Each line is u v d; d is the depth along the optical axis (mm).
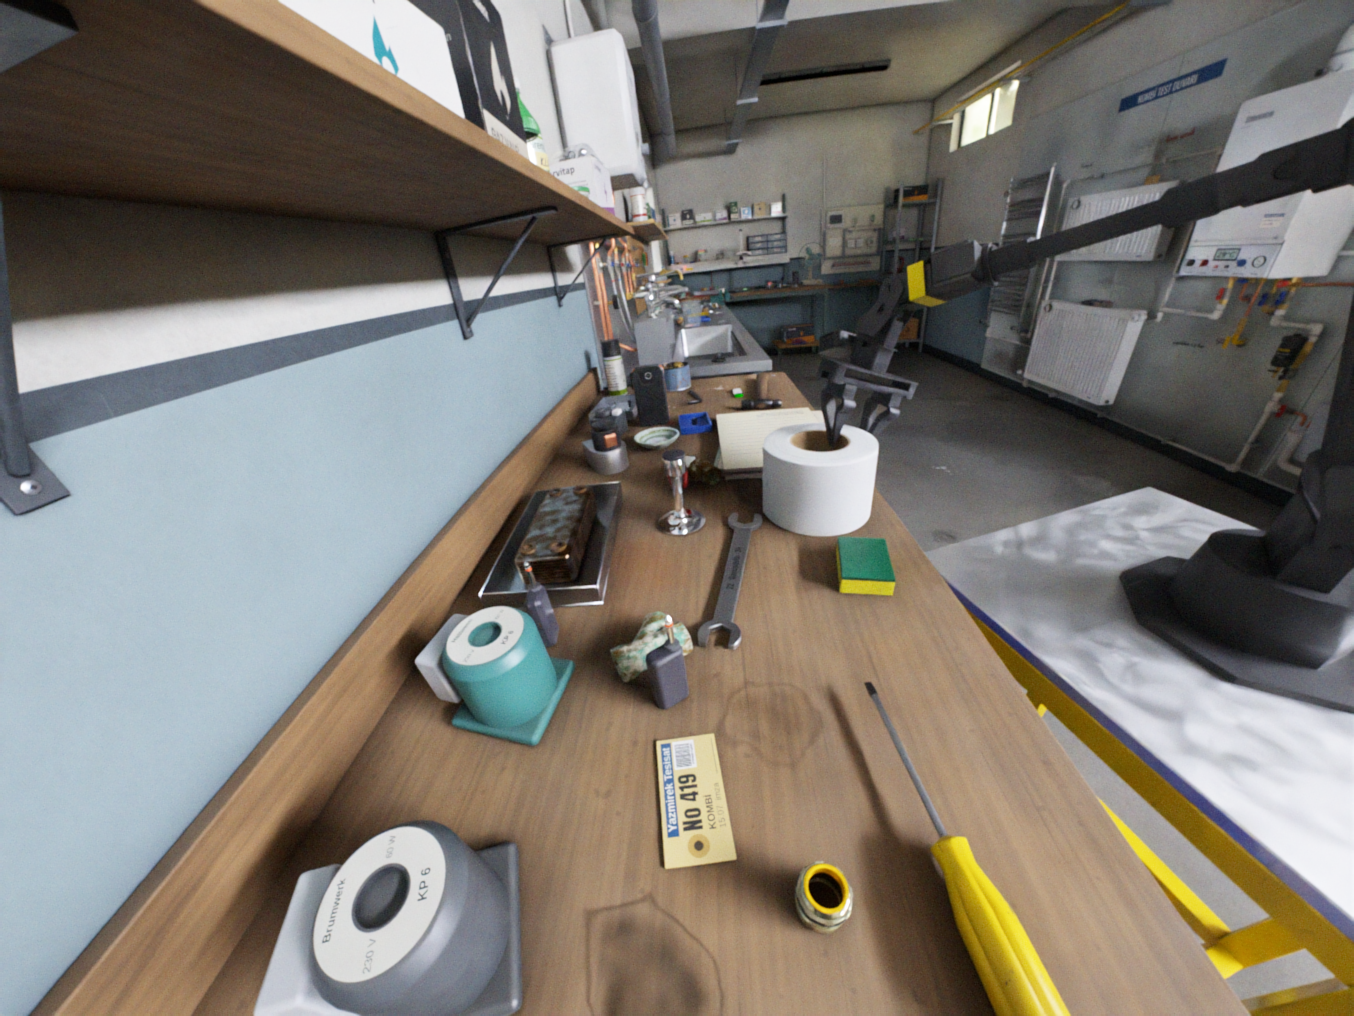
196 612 258
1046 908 211
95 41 108
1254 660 327
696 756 327
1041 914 209
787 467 535
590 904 248
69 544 197
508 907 239
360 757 355
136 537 228
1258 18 1527
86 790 193
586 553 591
